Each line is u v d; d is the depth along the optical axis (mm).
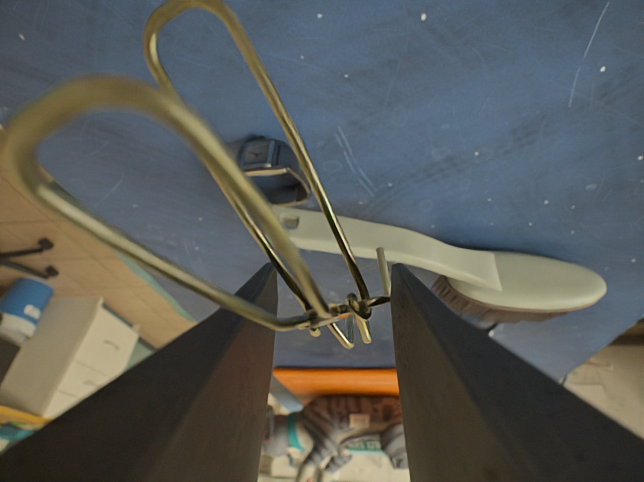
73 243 1701
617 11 169
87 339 2008
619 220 284
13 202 1479
